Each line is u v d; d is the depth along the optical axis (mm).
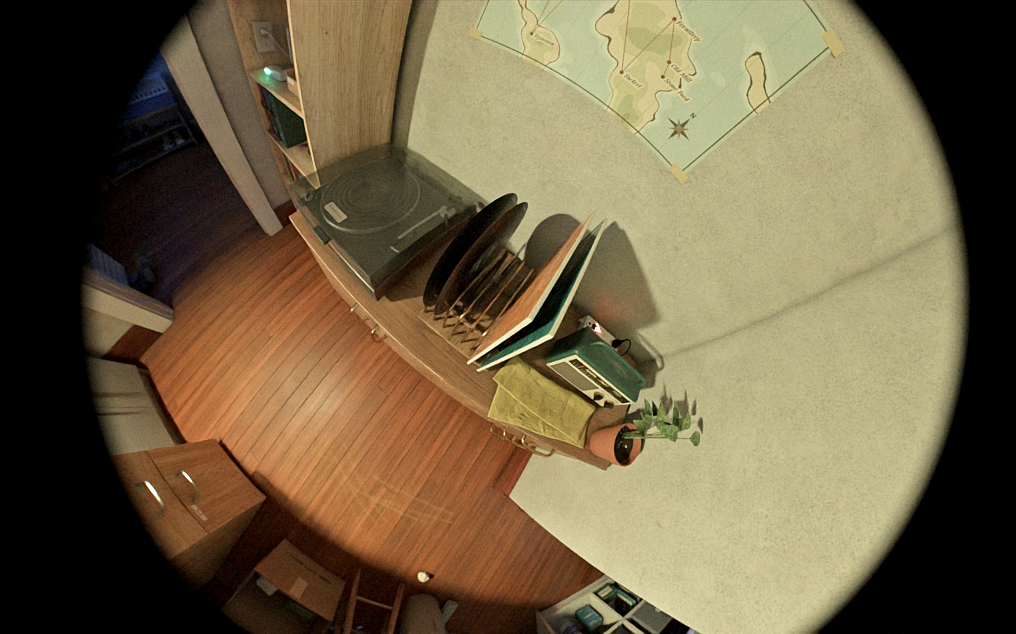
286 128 382
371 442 734
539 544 775
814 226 190
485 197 611
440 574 500
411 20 236
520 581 600
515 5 188
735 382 377
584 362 474
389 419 833
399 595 324
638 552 245
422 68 348
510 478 848
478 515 769
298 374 672
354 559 375
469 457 921
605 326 753
